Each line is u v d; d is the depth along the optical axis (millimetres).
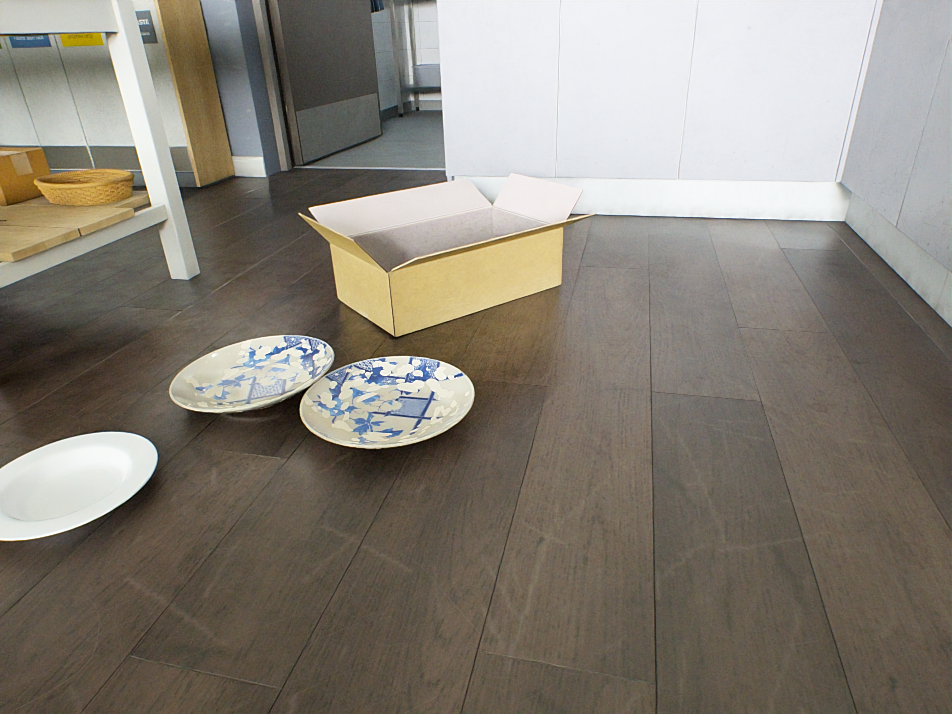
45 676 689
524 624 728
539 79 2062
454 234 1773
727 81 1941
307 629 732
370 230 1617
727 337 1367
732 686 653
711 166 2063
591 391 1185
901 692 641
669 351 1318
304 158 3281
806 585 765
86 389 1256
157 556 843
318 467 1005
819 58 1860
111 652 713
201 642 721
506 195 1790
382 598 768
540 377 1239
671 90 1988
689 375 1226
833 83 1880
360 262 1443
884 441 1017
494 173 2237
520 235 1446
